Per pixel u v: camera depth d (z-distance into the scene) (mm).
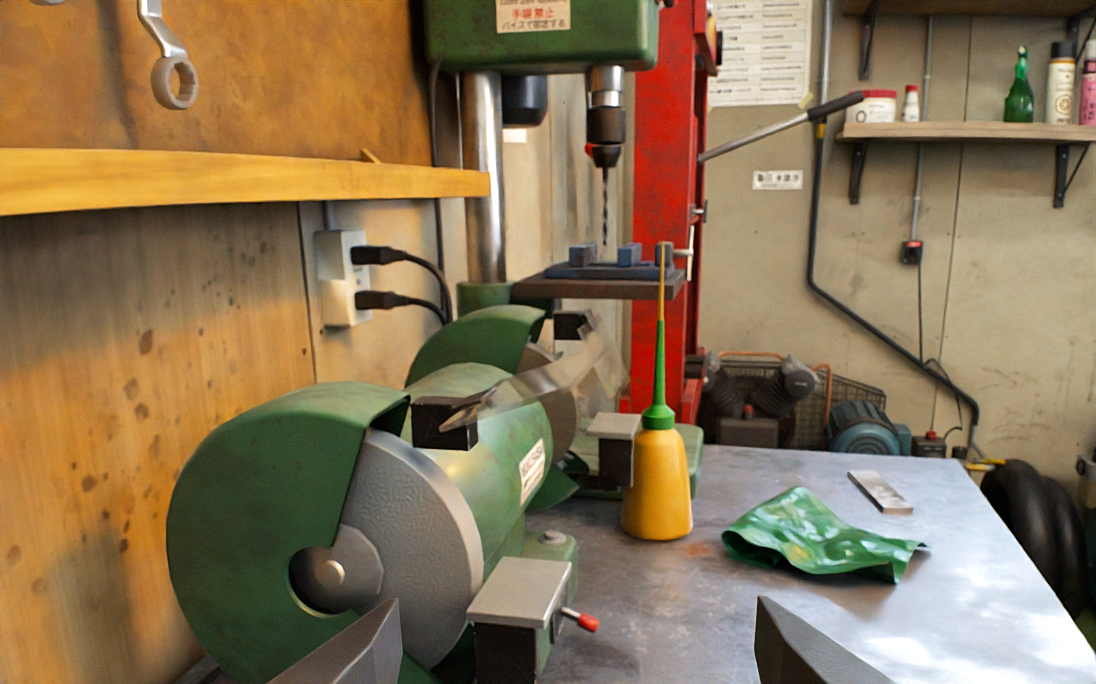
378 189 505
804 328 2402
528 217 1377
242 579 407
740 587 663
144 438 510
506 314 658
